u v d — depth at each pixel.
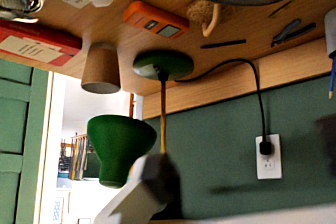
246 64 0.928
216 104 1.029
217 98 0.986
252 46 0.833
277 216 0.089
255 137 0.904
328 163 0.117
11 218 1.840
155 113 1.195
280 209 0.815
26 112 1.995
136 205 0.140
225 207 0.938
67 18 0.711
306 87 0.819
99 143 0.617
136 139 0.615
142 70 0.924
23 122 1.973
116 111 5.084
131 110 3.992
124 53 0.883
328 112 0.769
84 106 4.820
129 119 0.608
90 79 0.786
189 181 1.058
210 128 1.030
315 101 0.796
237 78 0.943
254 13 0.683
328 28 0.665
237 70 0.948
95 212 8.513
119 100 4.493
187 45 0.832
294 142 0.818
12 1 0.619
